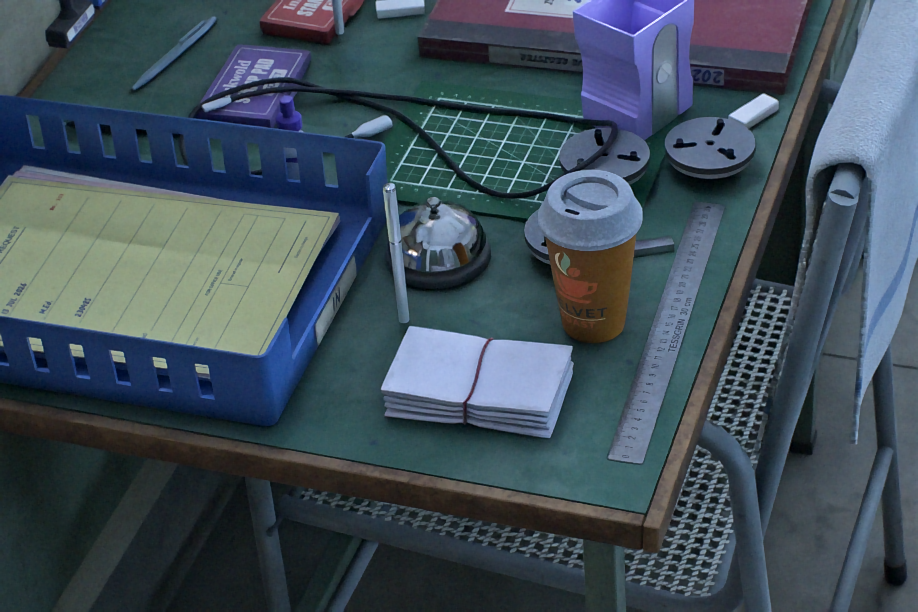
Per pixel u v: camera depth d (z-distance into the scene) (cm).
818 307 159.4
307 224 172.7
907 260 181.0
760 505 174.3
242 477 263.2
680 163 174.5
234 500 260.1
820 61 189.3
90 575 225.9
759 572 176.0
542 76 190.4
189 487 247.9
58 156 182.9
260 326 163.0
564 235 154.1
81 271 169.9
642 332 161.9
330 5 199.4
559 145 181.3
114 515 229.4
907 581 242.2
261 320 163.5
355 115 187.6
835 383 269.1
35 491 196.9
